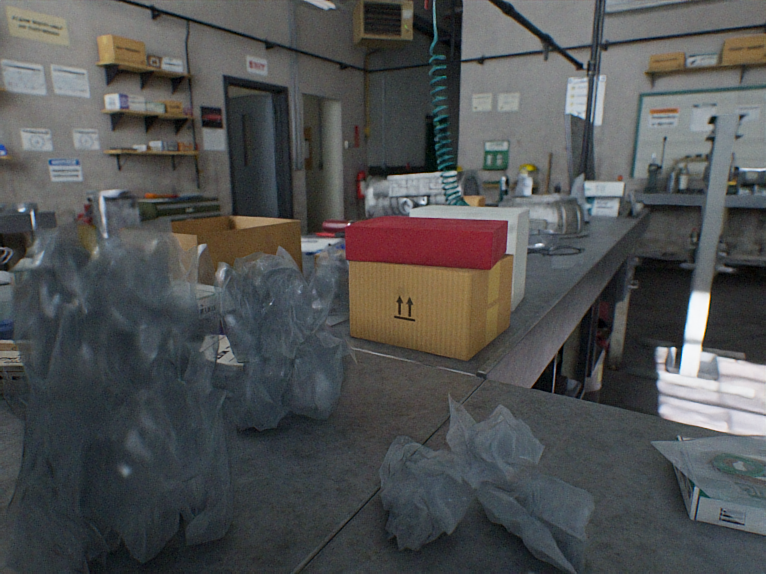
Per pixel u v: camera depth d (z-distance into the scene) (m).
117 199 3.697
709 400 2.576
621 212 2.981
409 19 6.266
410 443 0.509
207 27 5.015
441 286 0.719
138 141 4.541
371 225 0.783
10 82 3.647
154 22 4.533
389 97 8.089
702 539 0.377
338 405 0.590
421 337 0.754
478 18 6.493
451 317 0.720
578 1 5.864
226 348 0.650
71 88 4.004
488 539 0.378
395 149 8.451
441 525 0.392
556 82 6.163
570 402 0.596
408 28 6.288
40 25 3.766
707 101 5.399
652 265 6.019
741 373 2.933
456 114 10.393
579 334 1.619
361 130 7.529
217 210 4.763
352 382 0.653
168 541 0.377
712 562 0.355
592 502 0.419
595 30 3.262
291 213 6.405
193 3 4.848
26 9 3.679
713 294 4.734
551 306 0.982
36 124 3.825
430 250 0.740
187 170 5.019
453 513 0.406
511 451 0.494
